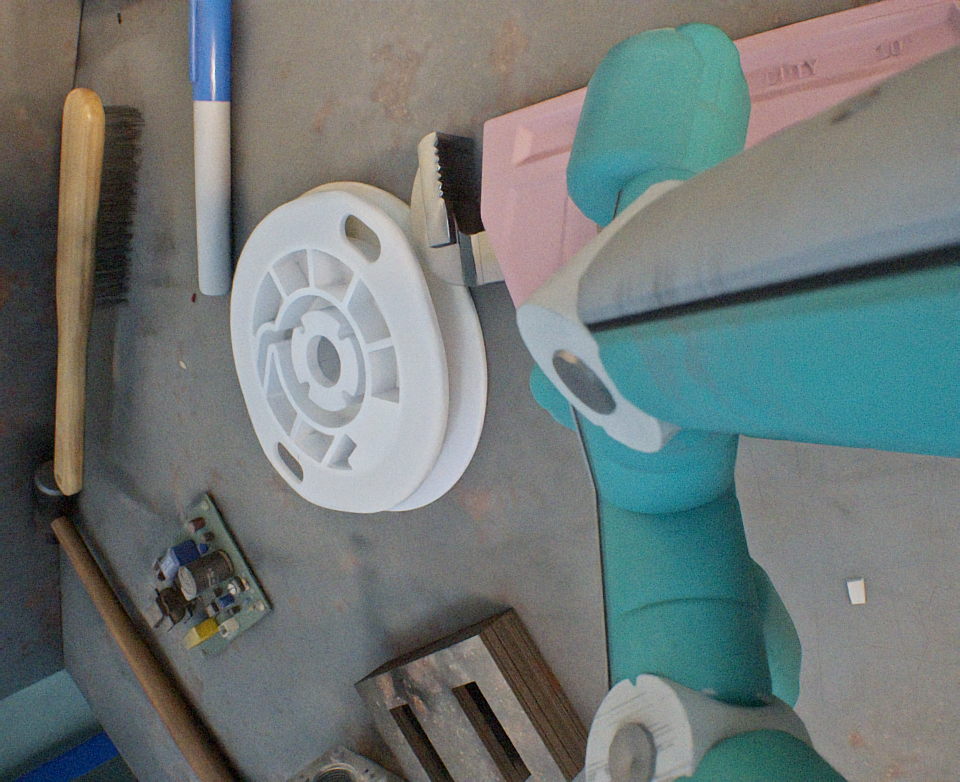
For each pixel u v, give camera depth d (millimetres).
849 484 185
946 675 178
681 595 62
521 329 54
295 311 292
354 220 273
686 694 55
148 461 452
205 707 502
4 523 564
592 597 250
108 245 417
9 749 812
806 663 204
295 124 286
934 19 132
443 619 304
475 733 275
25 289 459
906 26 136
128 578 532
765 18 168
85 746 893
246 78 298
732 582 62
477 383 255
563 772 251
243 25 292
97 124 336
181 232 360
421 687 289
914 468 173
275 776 458
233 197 324
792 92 152
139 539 496
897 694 188
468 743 280
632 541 67
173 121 342
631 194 90
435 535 293
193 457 410
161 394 417
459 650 268
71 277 378
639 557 65
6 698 751
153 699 506
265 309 305
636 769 55
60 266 385
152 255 385
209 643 456
